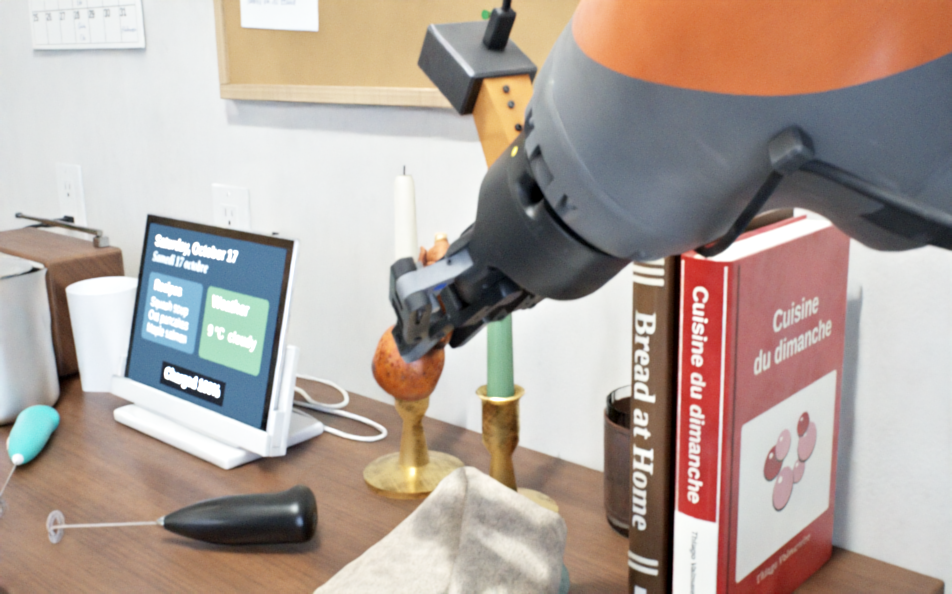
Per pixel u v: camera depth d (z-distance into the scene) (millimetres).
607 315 877
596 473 900
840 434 753
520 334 949
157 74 1285
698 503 614
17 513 851
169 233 1047
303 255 1149
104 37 1342
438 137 975
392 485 867
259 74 1124
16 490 895
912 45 295
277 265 928
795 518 689
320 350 1158
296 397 1110
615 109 363
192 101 1243
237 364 955
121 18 1306
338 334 1131
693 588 627
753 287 598
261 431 916
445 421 1039
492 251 464
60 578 746
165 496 876
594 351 894
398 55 974
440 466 893
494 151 489
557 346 921
